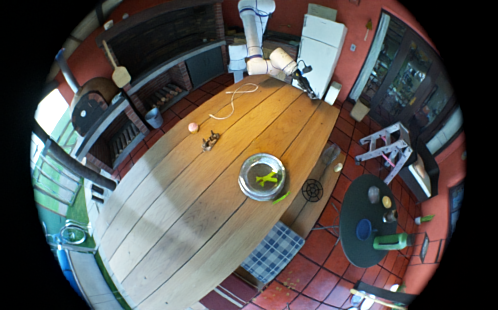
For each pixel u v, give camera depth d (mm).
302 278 871
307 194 866
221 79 2445
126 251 395
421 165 777
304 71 604
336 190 1299
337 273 831
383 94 1407
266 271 582
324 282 805
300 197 859
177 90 2117
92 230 898
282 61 619
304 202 840
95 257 667
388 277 546
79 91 515
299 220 783
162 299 292
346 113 1937
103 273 573
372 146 1242
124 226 467
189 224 510
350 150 1553
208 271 408
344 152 1539
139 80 1287
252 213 536
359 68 1349
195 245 465
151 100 2072
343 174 1391
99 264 632
